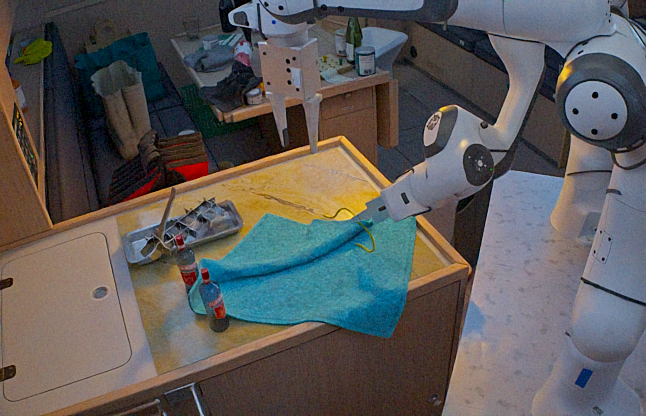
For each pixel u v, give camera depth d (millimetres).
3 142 1240
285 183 1527
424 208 1039
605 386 850
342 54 2591
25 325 1183
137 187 1499
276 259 1267
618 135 559
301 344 1129
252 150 3401
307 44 846
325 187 1500
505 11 600
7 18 1594
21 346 1135
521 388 1043
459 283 1243
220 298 1093
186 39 2986
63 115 2166
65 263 1340
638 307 682
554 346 1112
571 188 1310
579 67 554
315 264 1270
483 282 1272
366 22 4010
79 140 2506
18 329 1175
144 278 1278
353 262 1266
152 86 2963
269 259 1280
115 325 1173
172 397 1052
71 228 1442
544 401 957
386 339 1238
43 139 1903
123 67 2684
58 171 1717
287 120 2905
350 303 1148
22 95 2098
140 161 1681
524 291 1239
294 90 886
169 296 1228
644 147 599
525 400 1021
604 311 691
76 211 1685
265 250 1318
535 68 978
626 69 535
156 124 2795
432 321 1274
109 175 2465
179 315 1182
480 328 1169
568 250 1328
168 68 3585
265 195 1491
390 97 2486
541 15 581
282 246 1324
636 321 682
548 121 2999
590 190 1278
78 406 989
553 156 3054
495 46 990
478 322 1183
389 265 1250
